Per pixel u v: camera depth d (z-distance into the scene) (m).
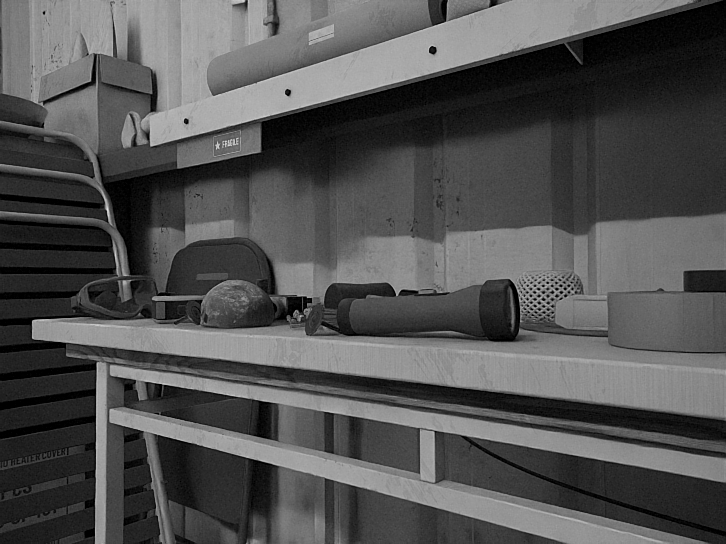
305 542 1.568
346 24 1.080
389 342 0.624
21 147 1.704
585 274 1.158
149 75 1.970
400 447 1.384
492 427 0.578
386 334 0.719
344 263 1.493
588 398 0.482
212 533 1.810
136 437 2.072
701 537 1.014
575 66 0.932
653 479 1.056
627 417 0.493
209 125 1.281
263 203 1.680
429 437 0.624
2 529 1.647
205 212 1.845
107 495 1.013
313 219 1.563
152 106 2.015
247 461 1.563
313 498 1.553
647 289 1.064
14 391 1.436
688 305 0.520
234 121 1.230
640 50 0.875
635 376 0.461
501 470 1.228
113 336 0.933
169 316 0.952
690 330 0.520
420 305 0.654
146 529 1.550
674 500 1.034
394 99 1.145
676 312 0.523
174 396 1.116
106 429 1.013
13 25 2.692
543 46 0.835
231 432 0.842
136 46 2.075
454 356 0.558
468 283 1.277
